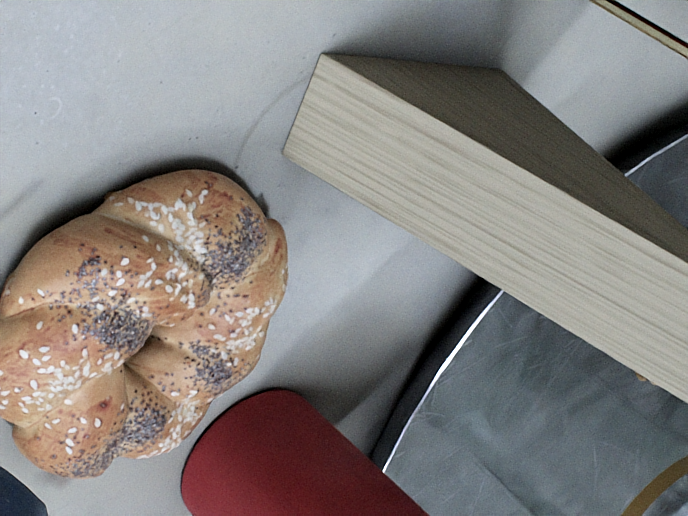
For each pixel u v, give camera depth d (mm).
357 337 523
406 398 552
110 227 399
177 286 407
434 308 543
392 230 503
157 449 440
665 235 405
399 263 515
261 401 499
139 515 499
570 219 406
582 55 518
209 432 494
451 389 574
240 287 430
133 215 406
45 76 378
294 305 491
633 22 348
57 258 393
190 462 496
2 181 388
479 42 479
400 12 448
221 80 417
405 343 544
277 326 492
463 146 418
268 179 451
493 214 417
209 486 490
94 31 381
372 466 488
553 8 494
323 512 466
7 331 398
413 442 578
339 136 437
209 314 430
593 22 511
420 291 532
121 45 388
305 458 481
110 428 420
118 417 421
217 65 413
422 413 571
